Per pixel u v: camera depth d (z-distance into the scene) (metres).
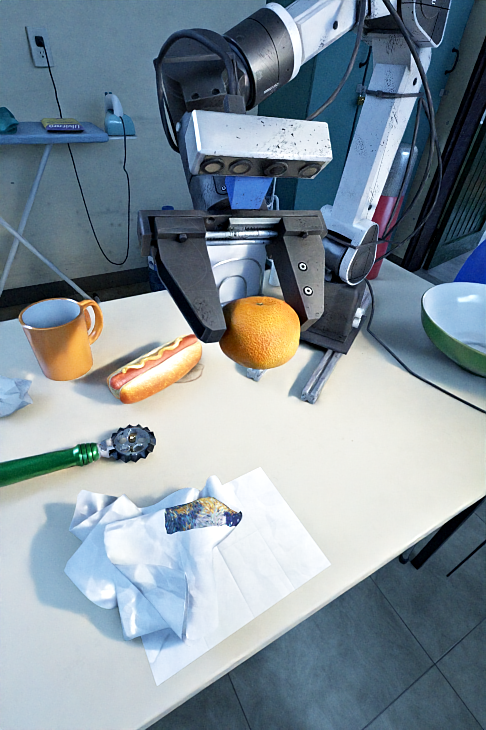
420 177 2.305
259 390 0.534
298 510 0.394
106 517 0.333
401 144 0.691
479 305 0.665
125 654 0.291
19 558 0.340
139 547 0.304
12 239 1.809
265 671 0.865
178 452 0.442
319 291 0.276
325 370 0.546
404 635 0.937
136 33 1.577
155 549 0.303
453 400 0.542
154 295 0.725
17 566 0.335
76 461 0.404
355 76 1.696
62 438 0.447
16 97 1.514
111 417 0.478
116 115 1.425
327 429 0.484
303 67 1.641
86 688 0.274
